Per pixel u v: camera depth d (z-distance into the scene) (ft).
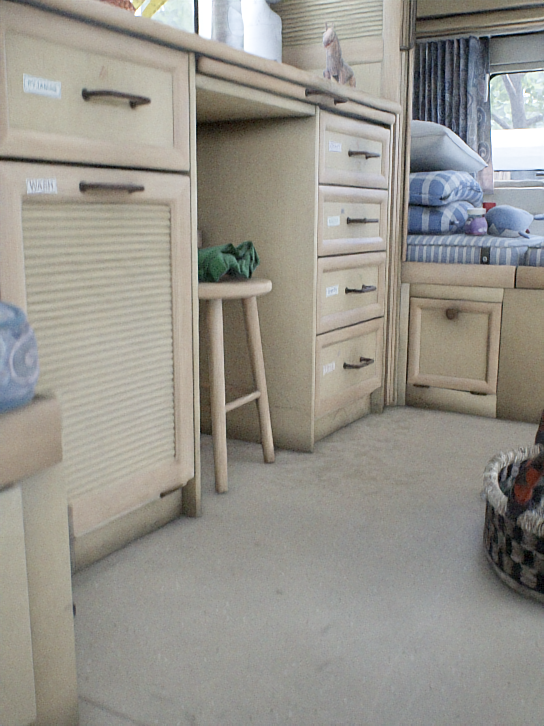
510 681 2.830
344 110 5.362
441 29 7.999
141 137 3.645
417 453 5.560
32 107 3.061
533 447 4.383
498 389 6.477
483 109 8.236
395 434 6.040
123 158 3.515
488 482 3.797
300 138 5.163
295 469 5.197
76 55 3.233
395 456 5.488
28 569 2.299
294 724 2.586
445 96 8.210
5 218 2.973
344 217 5.673
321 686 2.798
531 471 3.248
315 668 2.911
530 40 7.895
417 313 6.738
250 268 4.843
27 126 3.050
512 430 6.166
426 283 6.647
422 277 6.648
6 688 2.197
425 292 6.667
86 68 3.291
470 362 6.587
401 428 6.210
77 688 2.775
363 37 6.363
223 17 6.259
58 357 3.333
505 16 7.633
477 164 7.507
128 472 3.824
